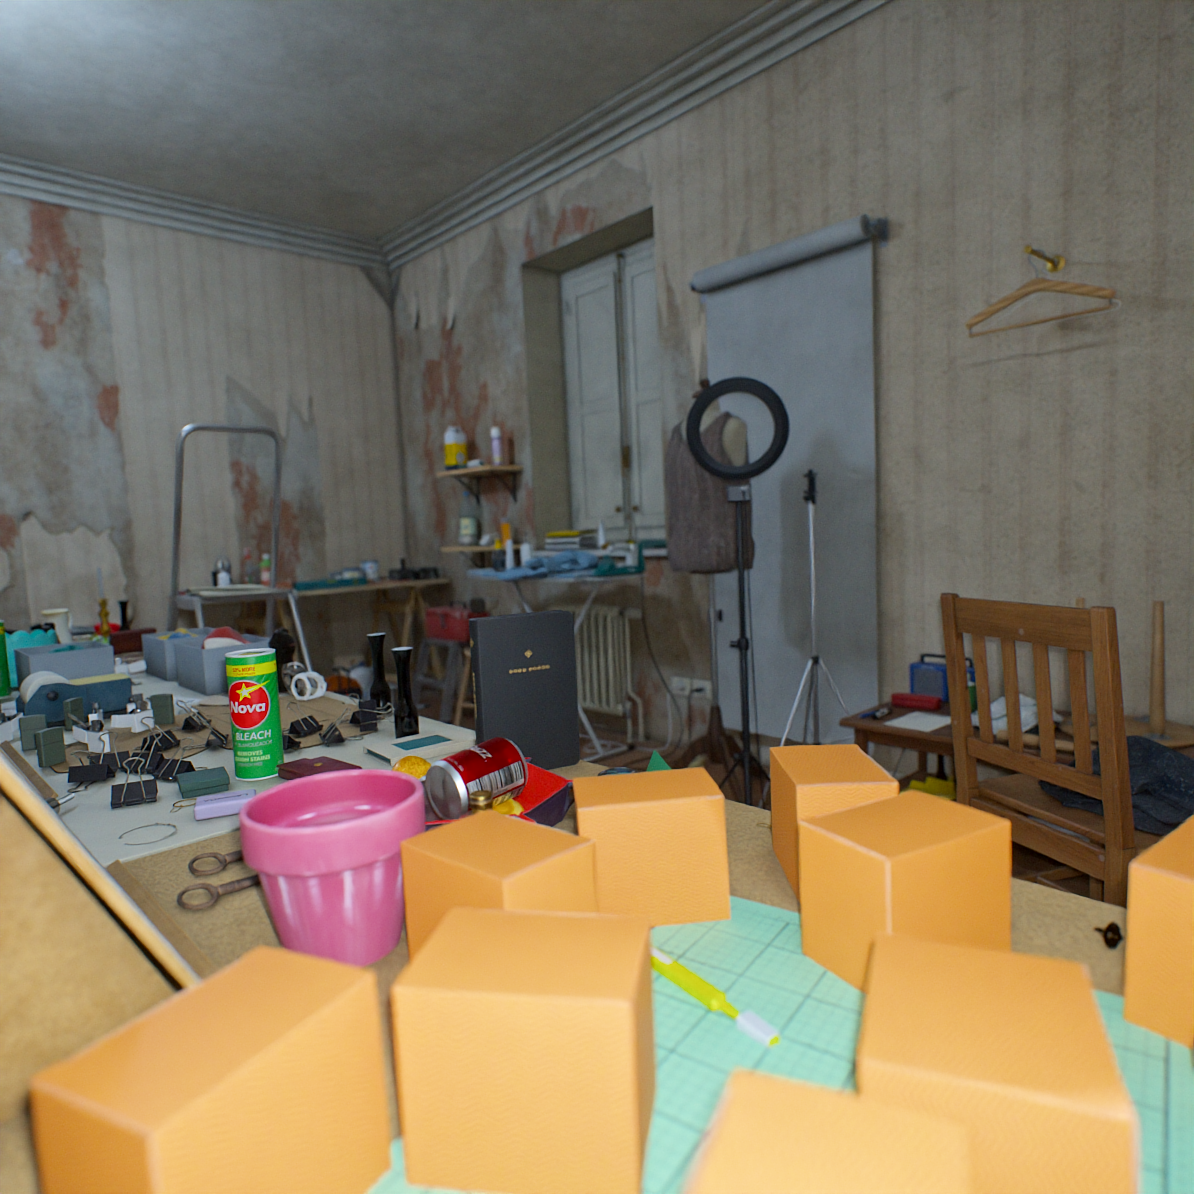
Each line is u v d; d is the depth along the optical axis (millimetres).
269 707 1146
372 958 633
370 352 5422
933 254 2836
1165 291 2366
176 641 2019
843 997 559
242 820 613
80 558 4335
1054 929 643
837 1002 554
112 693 1612
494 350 4729
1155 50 2336
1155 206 2366
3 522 4109
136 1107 332
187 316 4654
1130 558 2489
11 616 4144
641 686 4096
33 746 1384
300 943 617
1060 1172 338
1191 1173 404
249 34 3090
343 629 5357
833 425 3149
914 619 3008
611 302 4361
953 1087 352
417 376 5368
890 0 2862
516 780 853
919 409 2922
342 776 718
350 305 5317
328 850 589
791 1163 285
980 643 1737
